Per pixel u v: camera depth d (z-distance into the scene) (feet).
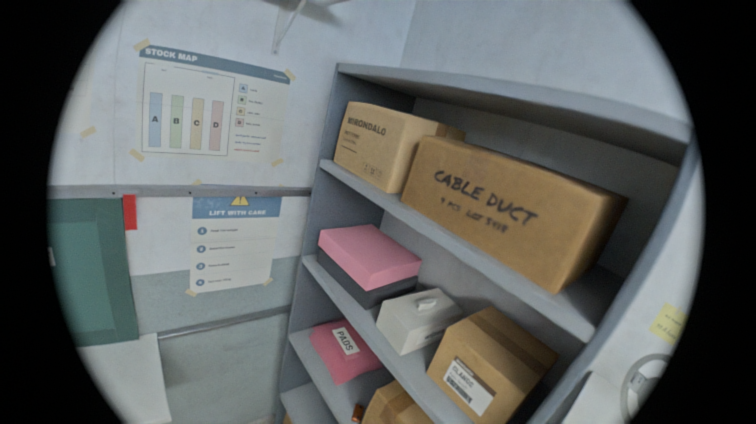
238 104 2.703
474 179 1.747
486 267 1.584
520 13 2.408
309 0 2.608
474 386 1.862
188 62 2.295
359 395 3.186
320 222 3.316
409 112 3.436
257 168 3.099
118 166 2.276
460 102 2.536
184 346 3.409
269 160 3.142
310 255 3.407
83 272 2.302
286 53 2.772
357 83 2.858
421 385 2.084
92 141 2.065
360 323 2.559
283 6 2.545
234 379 4.172
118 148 2.223
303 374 4.359
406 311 2.437
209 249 3.128
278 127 3.048
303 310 3.756
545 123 2.115
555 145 2.278
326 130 2.873
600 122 1.271
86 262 2.296
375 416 2.571
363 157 2.596
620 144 1.753
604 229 1.541
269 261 3.696
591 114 1.168
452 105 3.045
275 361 4.565
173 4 2.026
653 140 1.156
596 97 1.136
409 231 3.590
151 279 2.844
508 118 2.581
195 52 2.295
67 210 2.036
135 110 2.195
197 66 2.352
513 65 2.508
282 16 2.582
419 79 1.910
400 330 2.307
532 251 1.469
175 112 2.396
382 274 2.751
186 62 2.286
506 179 1.581
